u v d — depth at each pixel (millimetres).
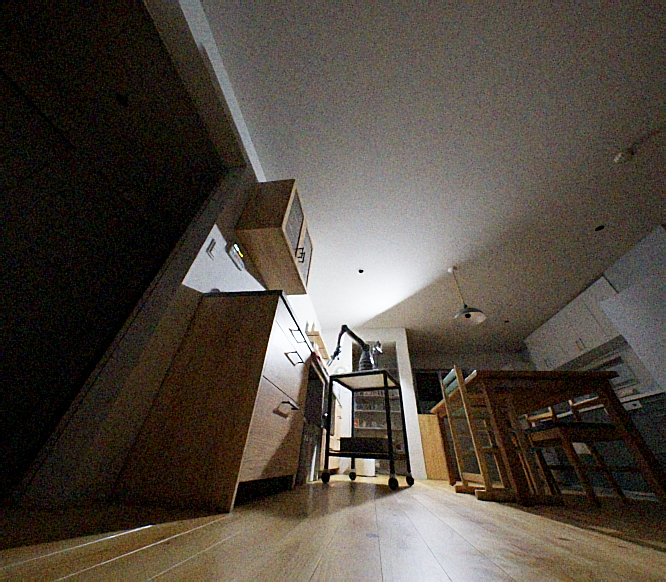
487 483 1368
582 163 1944
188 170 2144
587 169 1981
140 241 2272
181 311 1127
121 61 1561
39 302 1554
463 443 4310
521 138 1818
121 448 834
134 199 2207
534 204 2262
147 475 808
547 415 2191
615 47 1410
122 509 691
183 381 996
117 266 2053
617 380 3228
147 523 571
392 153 1948
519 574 404
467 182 2117
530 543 582
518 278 3141
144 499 768
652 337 962
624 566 466
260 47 1478
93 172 1894
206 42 1384
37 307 1544
